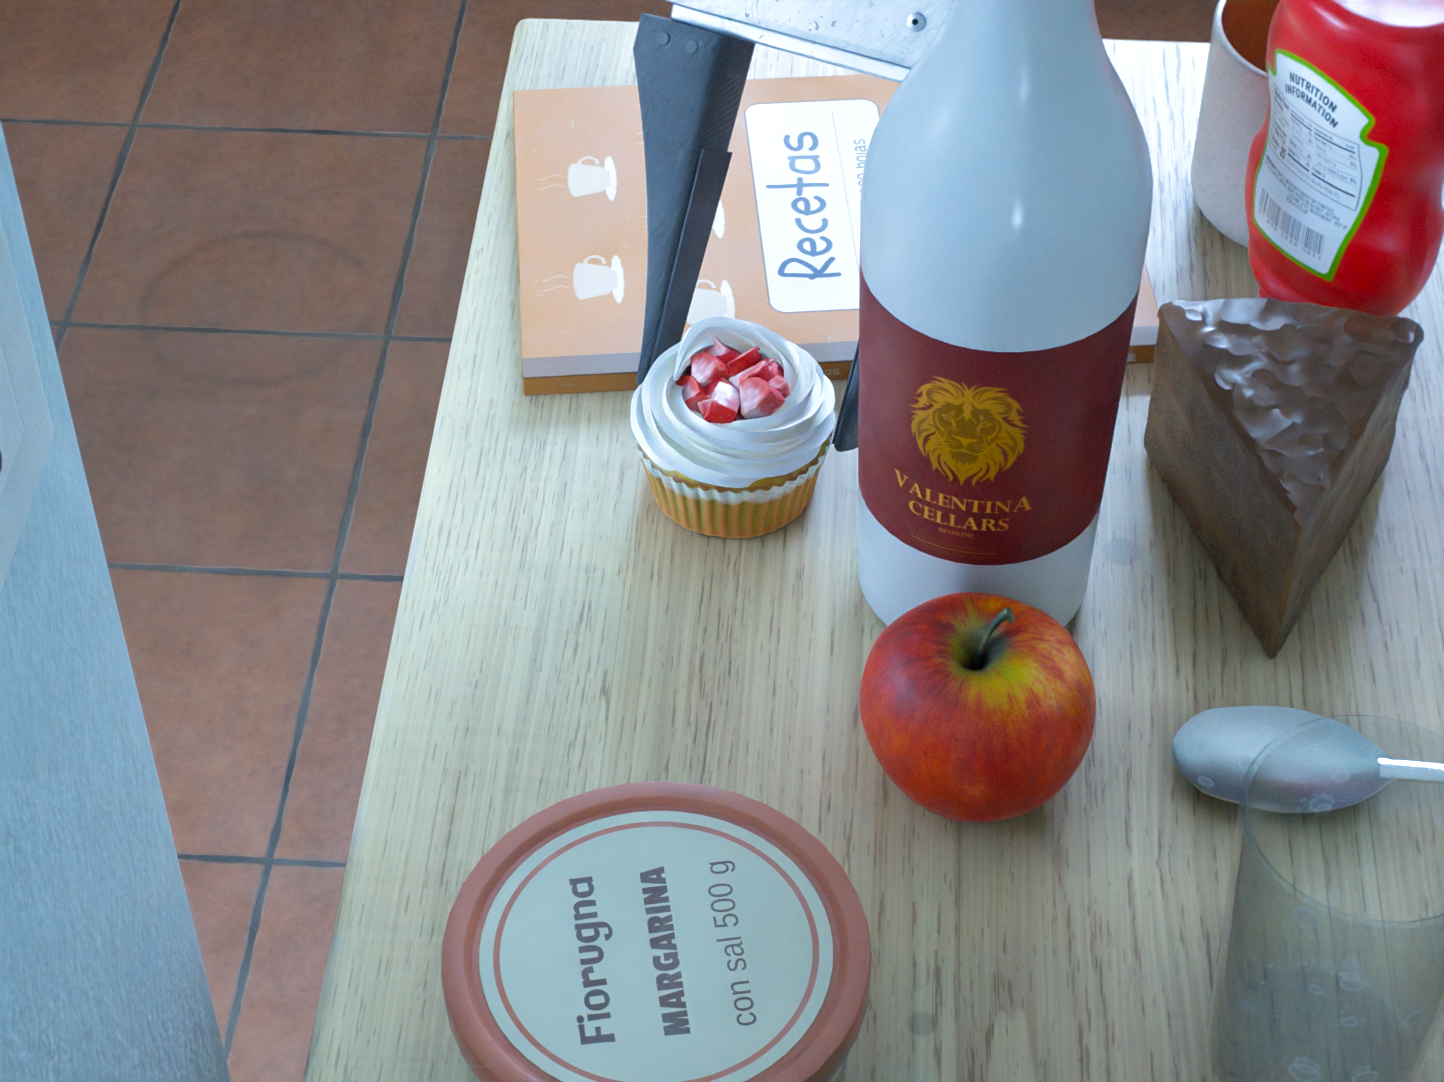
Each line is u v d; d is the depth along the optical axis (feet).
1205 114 3.213
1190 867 2.632
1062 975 2.545
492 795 2.695
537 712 2.770
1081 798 2.691
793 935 2.333
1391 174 2.834
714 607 2.870
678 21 2.940
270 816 5.758
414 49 7.656
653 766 2.720
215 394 6.669
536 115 3.412
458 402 3.090
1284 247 2.981
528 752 2.733
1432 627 2.848
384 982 2.541
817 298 3.169
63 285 6.954
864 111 3.417
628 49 3.559
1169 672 2.806
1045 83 2.350
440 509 2.972
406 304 6.900
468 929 2.334
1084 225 2.407
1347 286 2.949
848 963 2.307
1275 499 2.697
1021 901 2.604
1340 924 2.584
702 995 2.291
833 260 3.216
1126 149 2.421
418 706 2.776
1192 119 3.452
